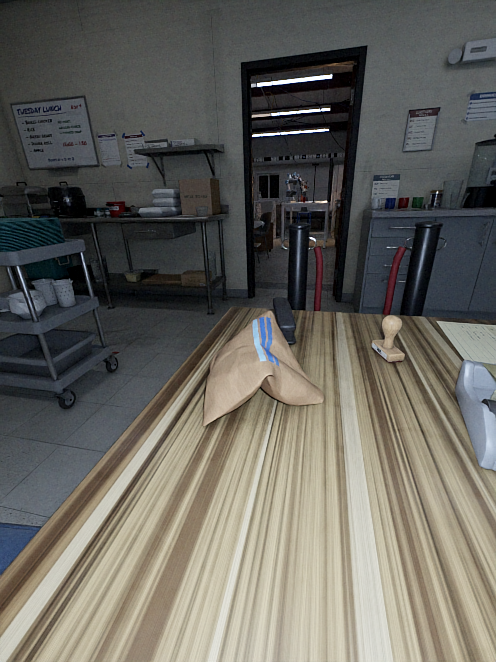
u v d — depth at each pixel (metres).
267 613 0.214
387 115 2.499
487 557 0.243
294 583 0.230
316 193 10.281
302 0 2.344
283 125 8.896
